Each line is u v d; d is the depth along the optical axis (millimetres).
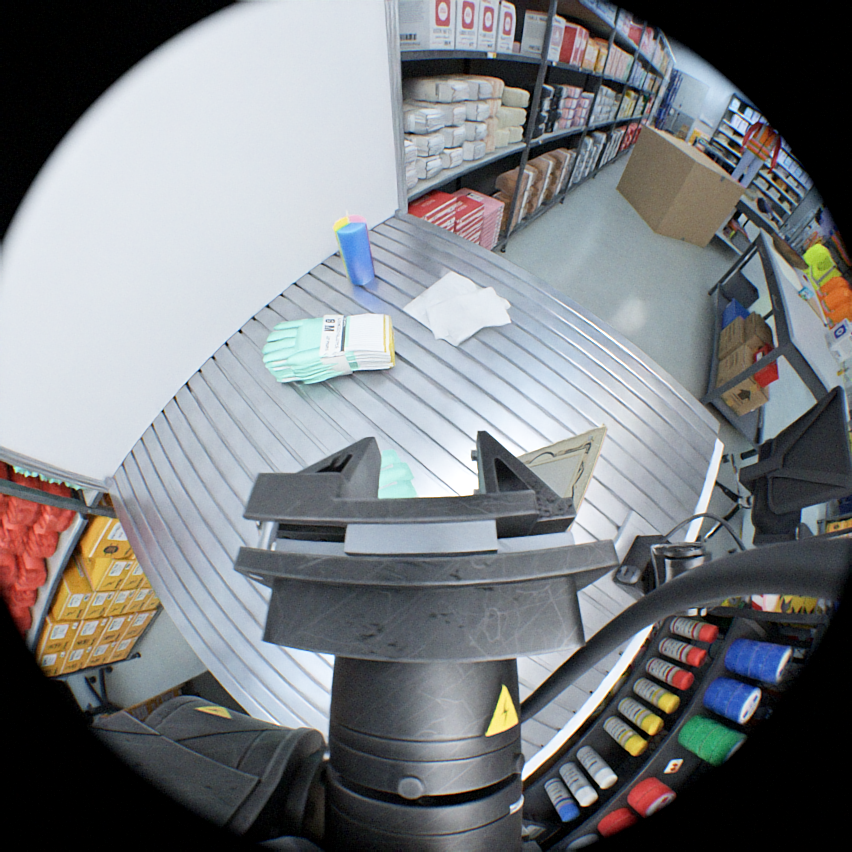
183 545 436
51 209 138
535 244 1929
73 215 176
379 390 546
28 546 315
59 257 191
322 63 283
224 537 446
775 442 793
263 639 57
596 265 1869
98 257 253
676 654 587
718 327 1483
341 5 186
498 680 55
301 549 78
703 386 1498
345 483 90
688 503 453
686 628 627
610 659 358
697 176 1421
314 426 522
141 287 354
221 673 349
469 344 582
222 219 405
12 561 258
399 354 576
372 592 65
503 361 567
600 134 1898
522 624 56
